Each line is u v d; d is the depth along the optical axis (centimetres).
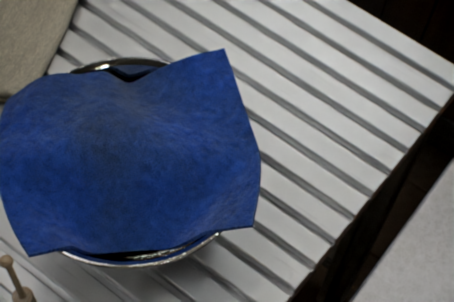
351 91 92.4
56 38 92.9
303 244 83.0
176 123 79.2
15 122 77.9
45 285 79.5
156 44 94.3
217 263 81.5
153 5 97.1
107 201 76.1
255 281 80.8
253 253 82.2
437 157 178.6
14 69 90.3
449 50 155.3
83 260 71.9
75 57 92.9
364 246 130.2
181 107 81.1
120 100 78.8
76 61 93.2
